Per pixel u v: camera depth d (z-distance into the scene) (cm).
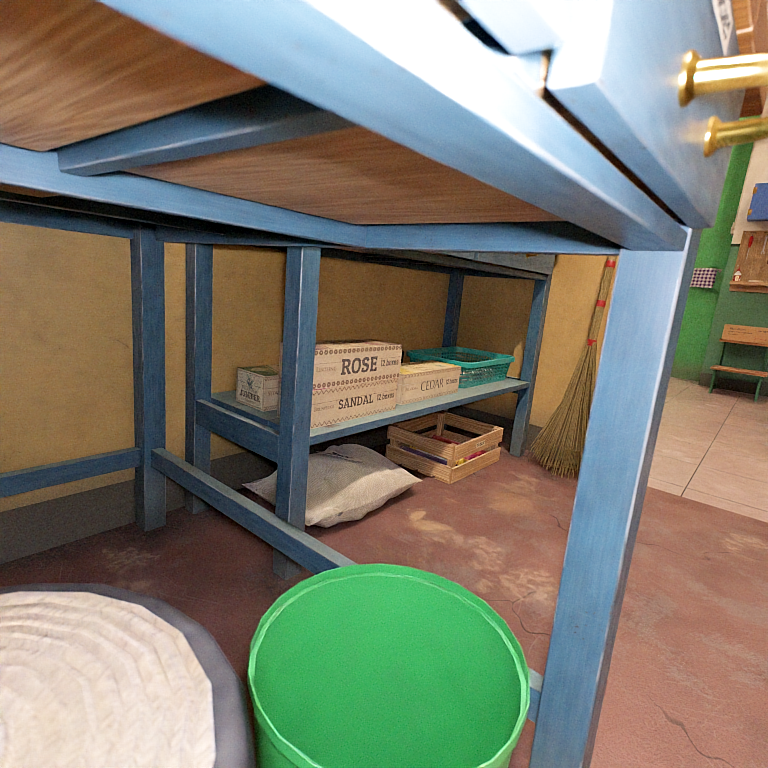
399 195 36.4
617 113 15.8
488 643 49.0
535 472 169.0
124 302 102.4
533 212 38.6
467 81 11.5
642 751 67.2
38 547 99.2
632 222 26.1
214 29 9.2
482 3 10.5
